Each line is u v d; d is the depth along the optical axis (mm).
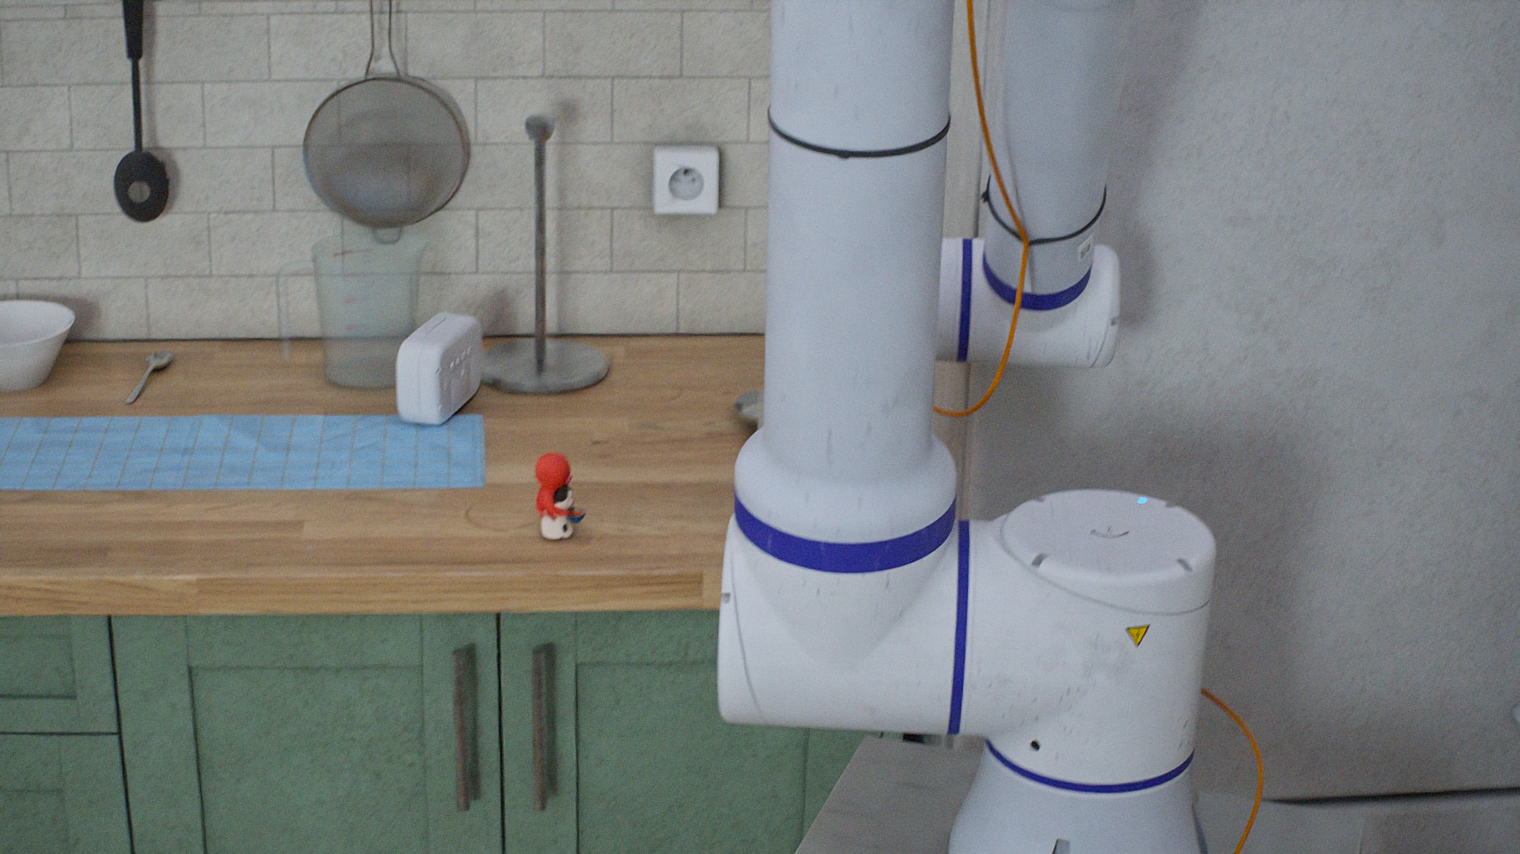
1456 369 2210
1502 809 2395
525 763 2400
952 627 1774
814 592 1751
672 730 2409
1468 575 2291
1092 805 1811
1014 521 1825
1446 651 2320
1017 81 1729
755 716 1821
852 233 1627
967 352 2012
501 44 2724
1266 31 2077
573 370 2722
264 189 2760
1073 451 2206
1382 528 2264
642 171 2793
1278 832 1968
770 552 1755
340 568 2278
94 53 2684
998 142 1818
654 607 2305
